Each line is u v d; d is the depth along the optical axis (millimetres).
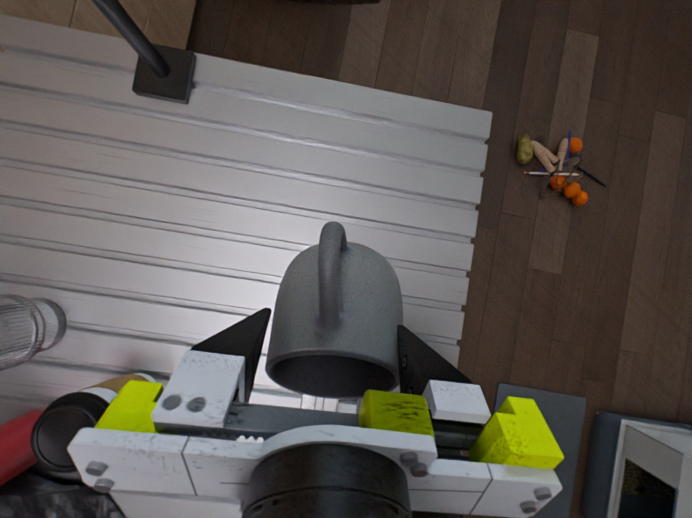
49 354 370
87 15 650
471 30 1174
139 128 386
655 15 1235
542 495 114
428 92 1154
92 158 381
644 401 1181
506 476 113
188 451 102
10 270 370
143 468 106
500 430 121
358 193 405
